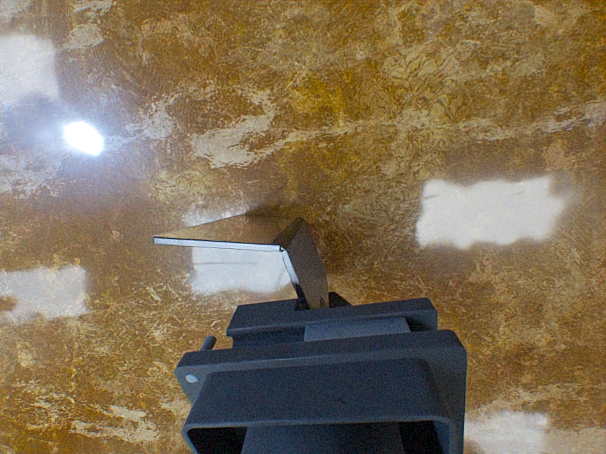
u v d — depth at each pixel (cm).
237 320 11.5
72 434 35.4
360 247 28.7
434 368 8.6
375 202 28.0
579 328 27.8
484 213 27.2
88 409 34.7
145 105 28.9
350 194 28.1
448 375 8.6
